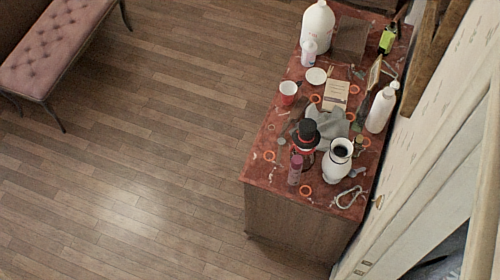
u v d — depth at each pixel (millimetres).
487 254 540
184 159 3056
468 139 904
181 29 3601
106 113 3223
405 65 2582
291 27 3620
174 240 2791
